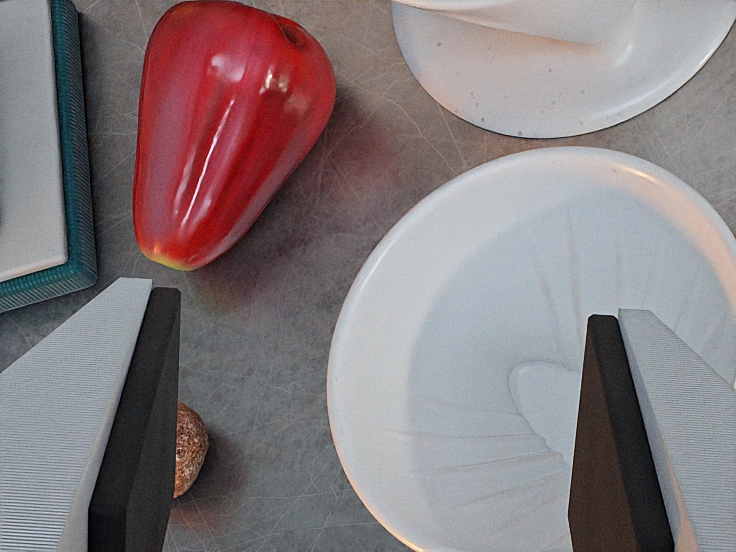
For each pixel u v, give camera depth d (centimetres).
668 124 65.9
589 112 66.6
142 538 12.5
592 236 59.1
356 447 56.7
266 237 69.6
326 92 67.3
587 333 14.3
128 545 11.7
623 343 14.0
